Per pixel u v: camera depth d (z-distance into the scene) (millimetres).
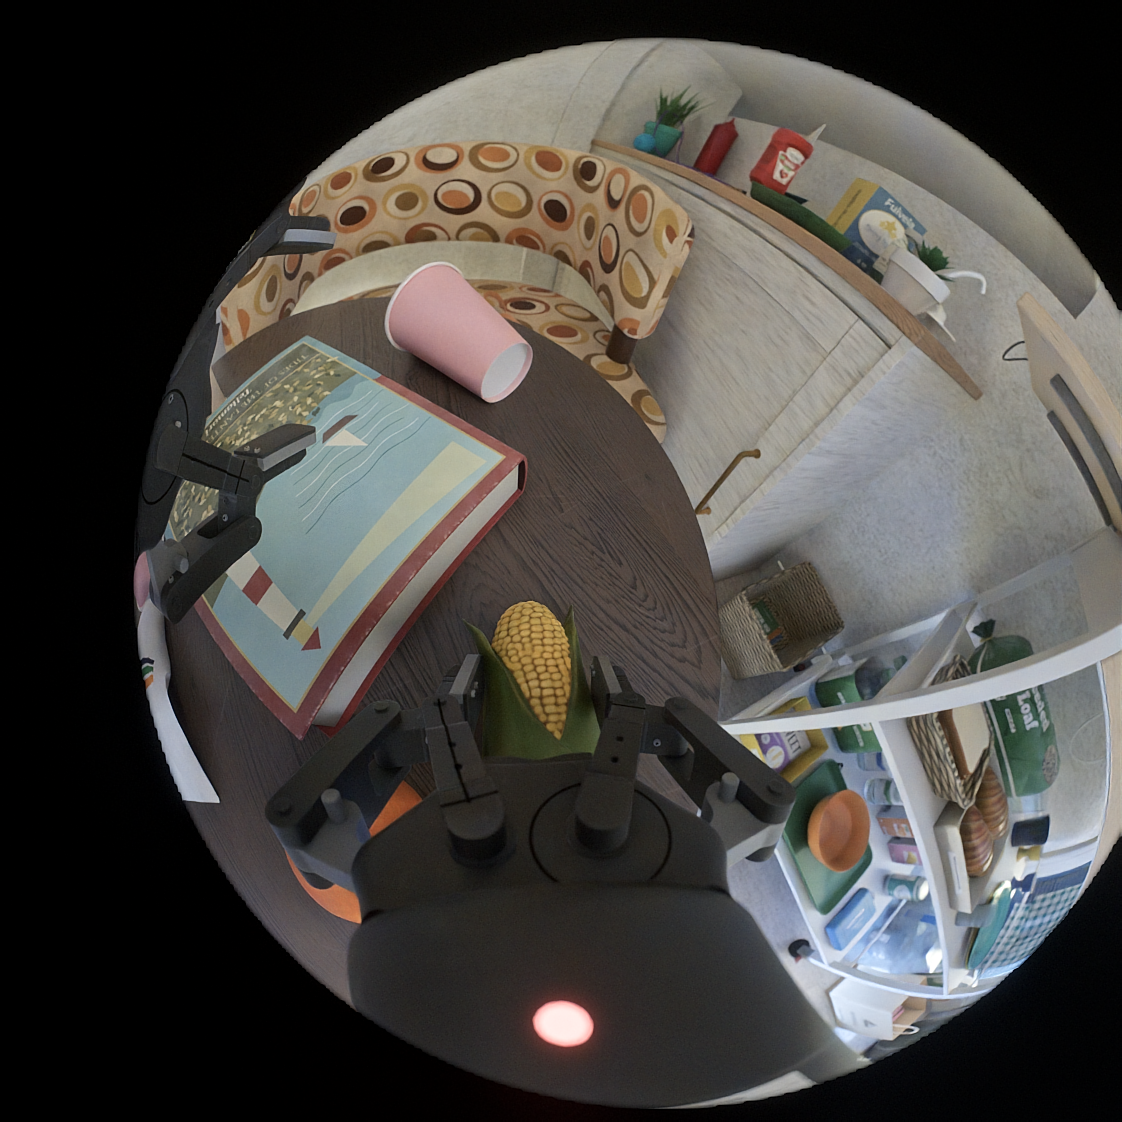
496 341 215
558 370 312
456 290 201
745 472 535
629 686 140
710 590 266
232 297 103
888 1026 278
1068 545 376
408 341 211
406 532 155
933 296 274
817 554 883
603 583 233
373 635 141
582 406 301
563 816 67
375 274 687
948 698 270
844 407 362
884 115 218
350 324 237
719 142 564
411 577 148
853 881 557
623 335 525
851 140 414
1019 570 469
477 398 258
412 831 52
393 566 146
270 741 109
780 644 975
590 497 259
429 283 190
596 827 58
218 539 61
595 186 415
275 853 79
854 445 460
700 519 665
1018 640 397
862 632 810
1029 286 279
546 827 63
